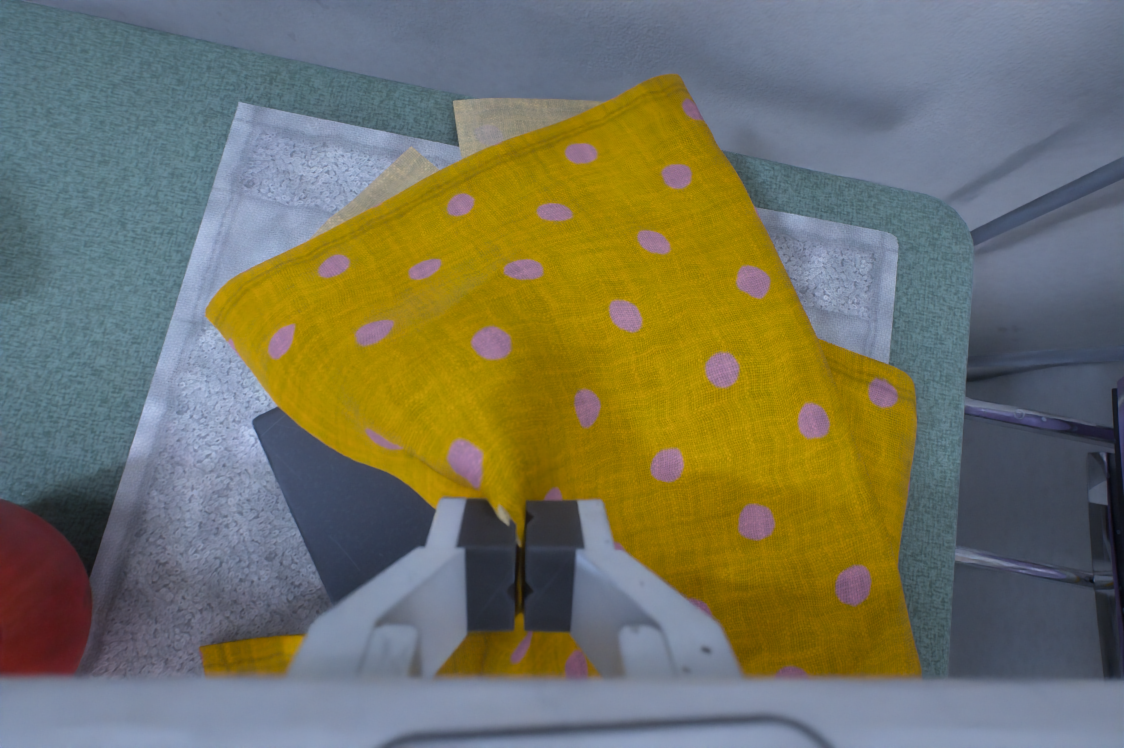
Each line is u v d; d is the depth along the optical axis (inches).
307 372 4.48
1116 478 6.39
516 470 3.70
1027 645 15.09
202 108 6.34
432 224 5.79
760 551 5.07
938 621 5.92
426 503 5.18
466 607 3.35
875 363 5.84
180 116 6.31
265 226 6.00
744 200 5.81
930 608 5.94
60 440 5.69
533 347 4.39
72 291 5.93
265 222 6.01
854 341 6.19
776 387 5.09
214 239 5.95
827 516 4.98
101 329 5.89
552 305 4.74
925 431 6.24
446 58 8.20
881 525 5.01
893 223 6.62
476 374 3.98
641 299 5.12
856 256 6.35
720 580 5.13
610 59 7.58
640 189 5.87
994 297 12.52
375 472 5.20
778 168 6.64
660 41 7.10
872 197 6.66
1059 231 9.54
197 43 6.47
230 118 6.34
